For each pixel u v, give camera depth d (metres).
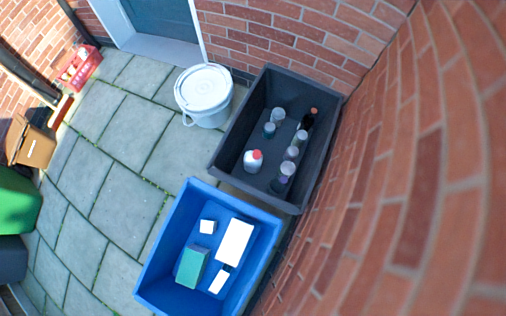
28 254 0.927
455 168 0.161
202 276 0.956
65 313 0.818
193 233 1.020
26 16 0.604
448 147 0.184
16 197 0.766
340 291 0.293
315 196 0.795
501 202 0.076
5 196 0.661
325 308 0.301
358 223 0.367
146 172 1.119
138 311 0.886
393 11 0.407
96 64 1.354
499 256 0.057
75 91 1.272
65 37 1.091
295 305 0.428
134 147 1.164
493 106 0.103
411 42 0.355
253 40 0.849
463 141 0.155
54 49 1.047
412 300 0.141
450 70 0.196
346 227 0.410
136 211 1.057
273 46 0.832
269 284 0.774
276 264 0.844
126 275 0.950
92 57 1.351
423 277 0.144
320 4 0.533
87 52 1.332
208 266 0.971
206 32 0.913
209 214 1.047
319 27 0.627
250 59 0.988
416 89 0.309
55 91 1.206
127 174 1.118
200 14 0.800
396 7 0.390
